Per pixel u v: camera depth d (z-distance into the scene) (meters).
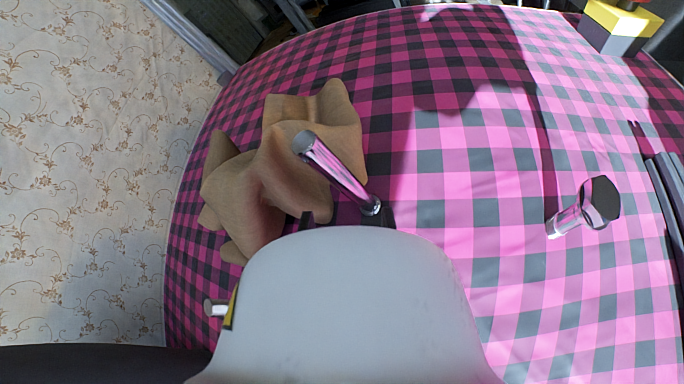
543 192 0.110
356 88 0.213
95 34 0.095
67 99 0.089
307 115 0.206
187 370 0.108
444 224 0.137
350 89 0.216
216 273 0.206
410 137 0.169
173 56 0.259
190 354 0.141
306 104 0.206
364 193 0.133
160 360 0.096
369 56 0.227
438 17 0.216
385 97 0.193
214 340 0.177
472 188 0.136
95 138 0.144
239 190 0.113
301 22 0.992
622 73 0.075
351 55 0.241
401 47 0.214
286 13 0.999
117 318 0.149
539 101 0.127
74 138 0.110
